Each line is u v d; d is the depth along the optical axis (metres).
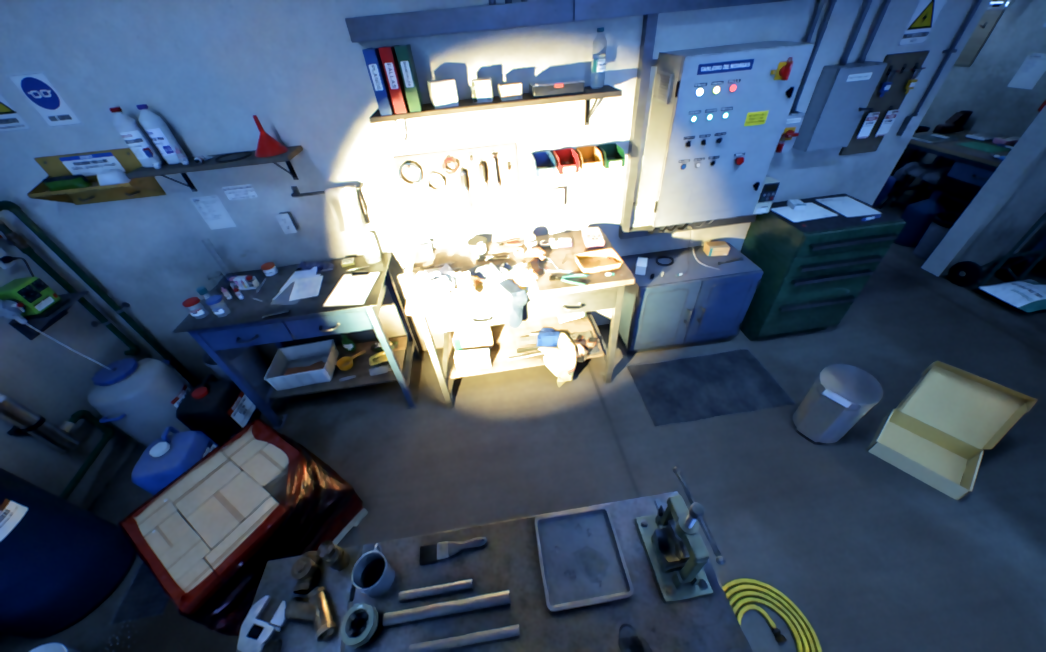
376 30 1.513
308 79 1.650
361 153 1.874
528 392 2.433
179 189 1.869
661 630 0.809
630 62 1.775
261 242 2.103
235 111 1.690
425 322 1.902
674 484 1.899
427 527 1.824
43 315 1.813
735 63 1.599
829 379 1.863
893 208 4.041
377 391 2.537
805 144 2.068
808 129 2.036
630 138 1.989
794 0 1.703
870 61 1.894
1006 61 3.288
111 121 1.653
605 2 1.554
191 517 1.485
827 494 1.807
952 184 3.787
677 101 1.667
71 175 1.698
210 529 1.443
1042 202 2.691
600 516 0.996
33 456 1.830
